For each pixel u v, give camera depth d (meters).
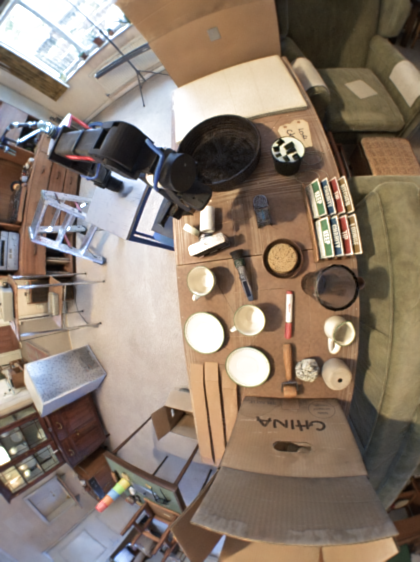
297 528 0.101
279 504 0.151
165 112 1.475
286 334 0.454
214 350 0.528
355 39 0.333
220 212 0.528
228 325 0.529
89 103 1.731
